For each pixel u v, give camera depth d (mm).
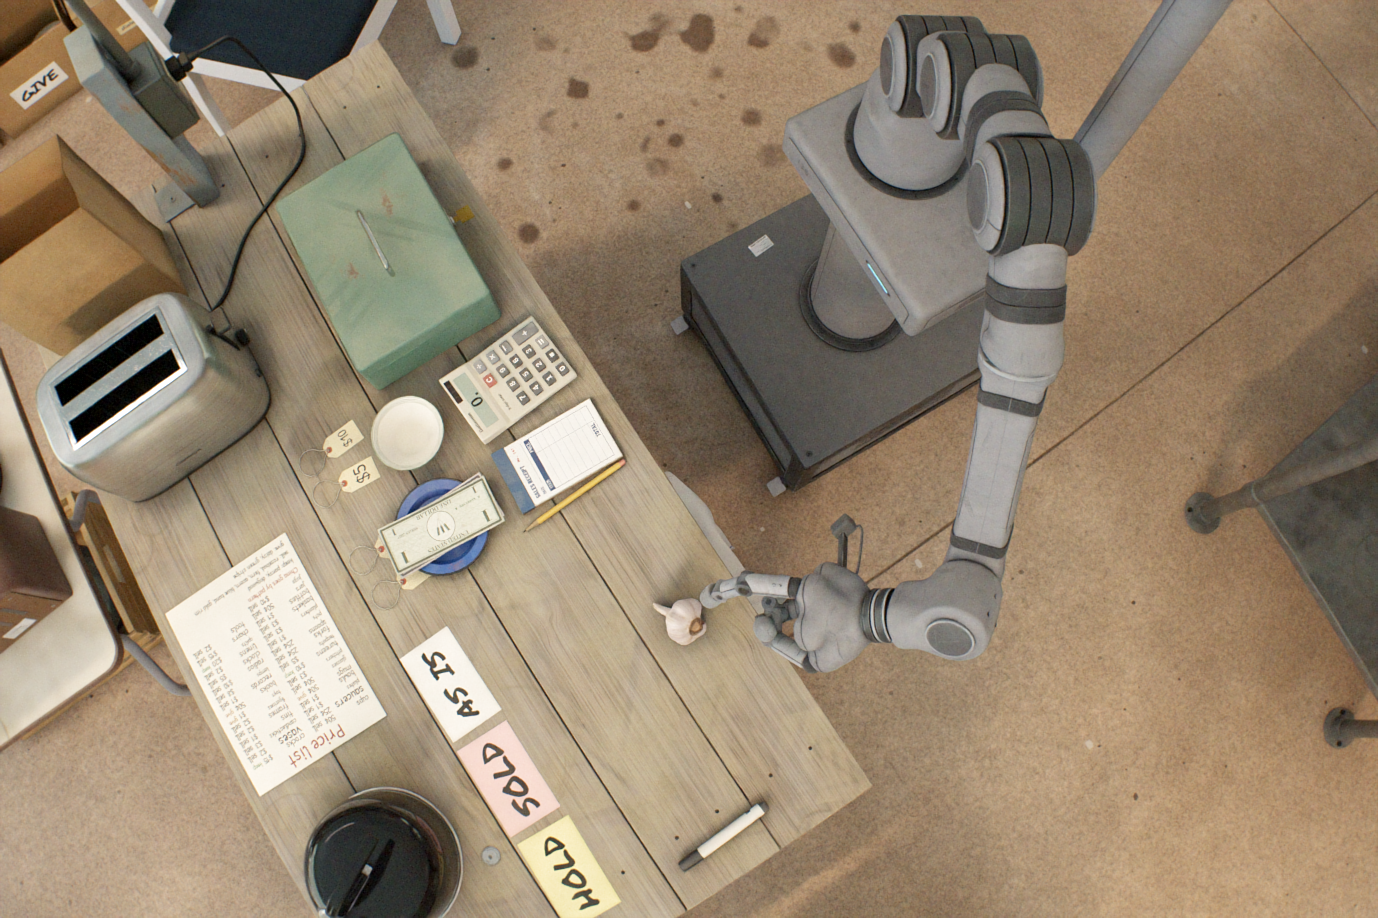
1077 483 2106
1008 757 1974
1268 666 2002
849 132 1301
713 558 1281
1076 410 2144
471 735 1232
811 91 2335
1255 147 2299
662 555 1283
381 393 1338
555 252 2244
